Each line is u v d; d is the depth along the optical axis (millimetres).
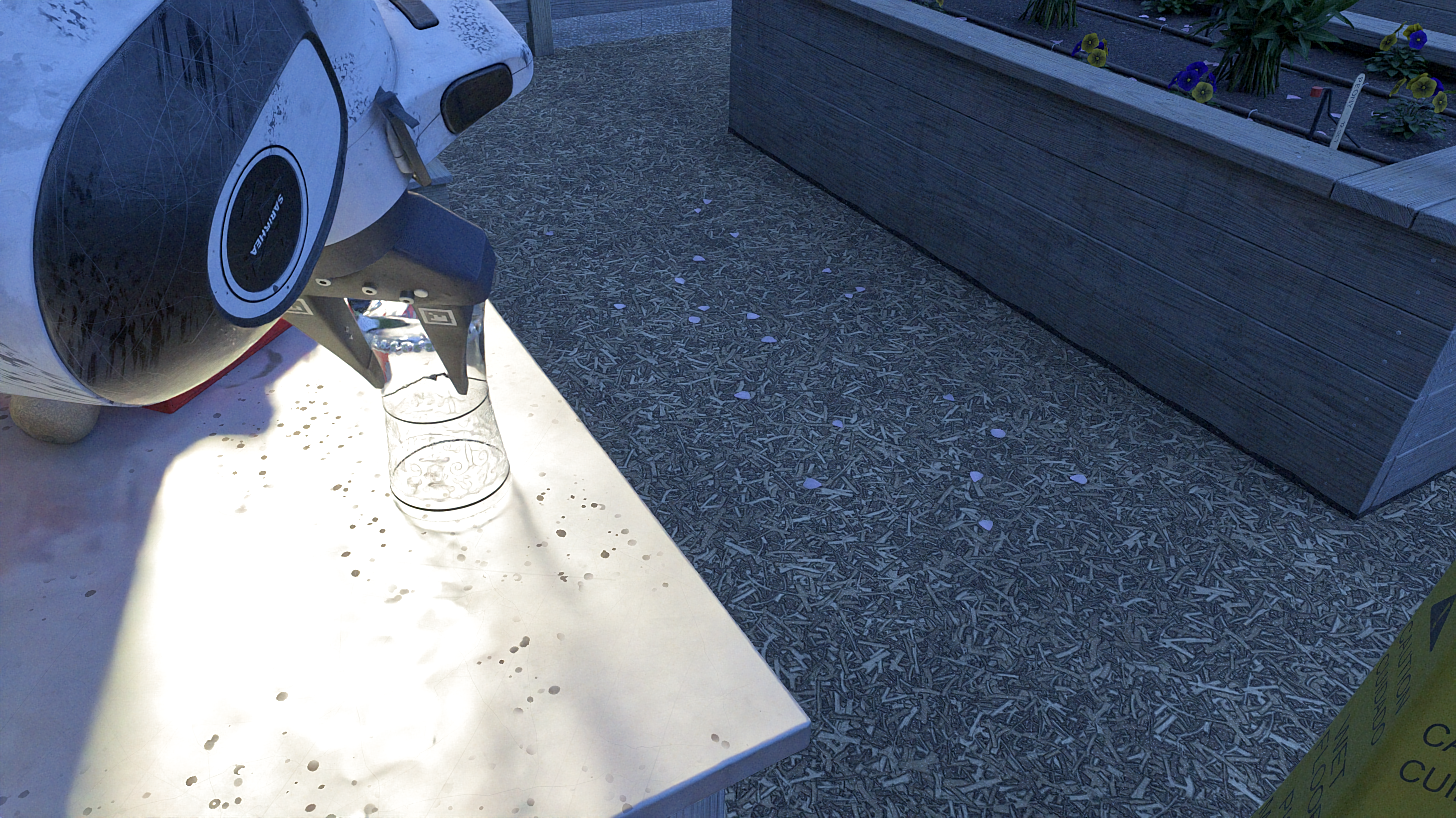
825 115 3061
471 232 419
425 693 493
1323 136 2119
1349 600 1753
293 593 546
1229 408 2095
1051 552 1835
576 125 3628
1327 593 1765
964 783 1437
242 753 463
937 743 1491
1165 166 2070
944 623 1686
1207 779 1453
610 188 3166
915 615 1700
